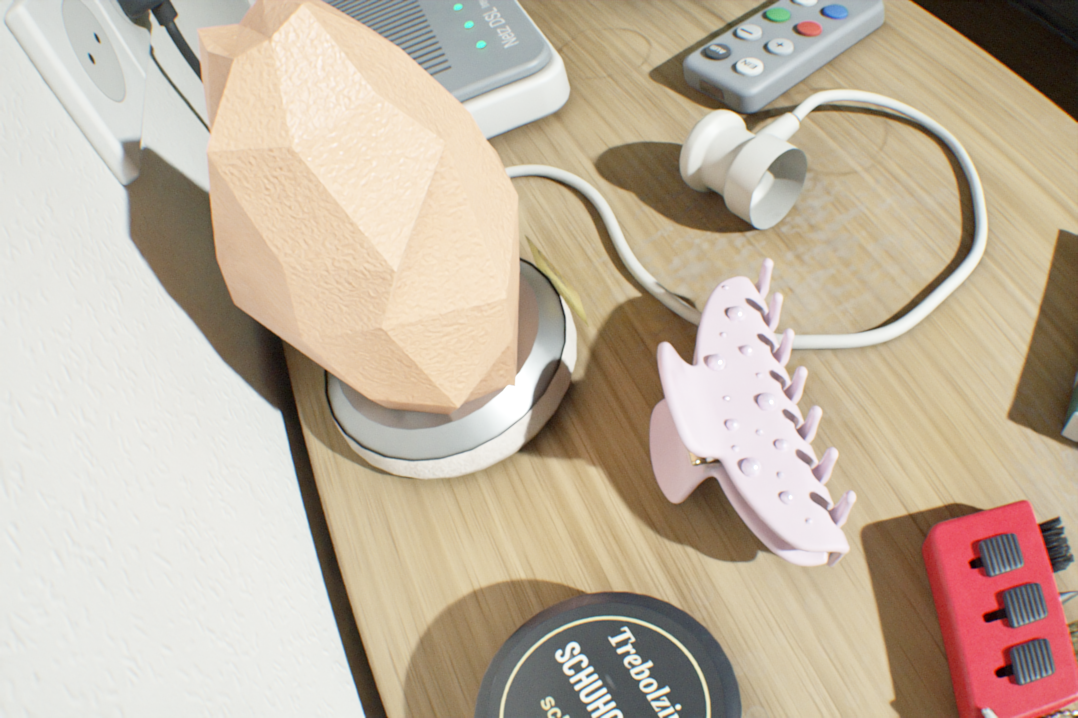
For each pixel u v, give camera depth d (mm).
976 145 306
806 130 335
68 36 220
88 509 151
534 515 261
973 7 1598
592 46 412
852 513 233
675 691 193
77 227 203
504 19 384
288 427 333
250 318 351
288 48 160
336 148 169
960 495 225
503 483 271
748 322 250
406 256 200
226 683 172
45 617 118
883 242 289
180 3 475
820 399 259
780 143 285
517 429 266
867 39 365
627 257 310
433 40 387
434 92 194
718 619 226
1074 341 242
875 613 213
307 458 339
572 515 258
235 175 171
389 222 182
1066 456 220
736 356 242
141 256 247
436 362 225
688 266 306
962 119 317
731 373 239
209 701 159
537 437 279
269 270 198
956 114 320
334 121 166
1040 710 166
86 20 244
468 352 226
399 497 278
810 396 261
